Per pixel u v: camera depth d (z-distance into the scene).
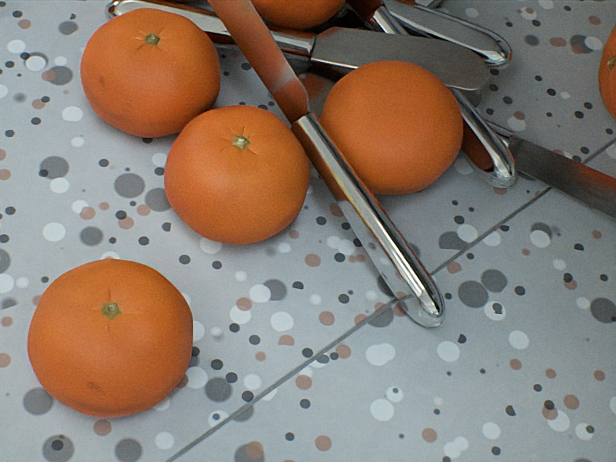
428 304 0.388
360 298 0.402
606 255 0.427
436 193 0.434
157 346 0.344
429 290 0.389
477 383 0.388
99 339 0.339
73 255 0.397
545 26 0.496
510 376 0.391
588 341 0.404
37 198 0.409
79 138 0.428
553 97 0.472
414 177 0.405
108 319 0.344
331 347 0.390
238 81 0.454
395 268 0.392
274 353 0.385
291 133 0.402
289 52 0.442
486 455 0.373
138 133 0.418
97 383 0.339
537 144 0.455
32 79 0.442
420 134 0.401
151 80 0.405
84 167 0.420
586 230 0.433
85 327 0.341
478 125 0.427
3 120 0.428
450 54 0.436
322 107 0.432
